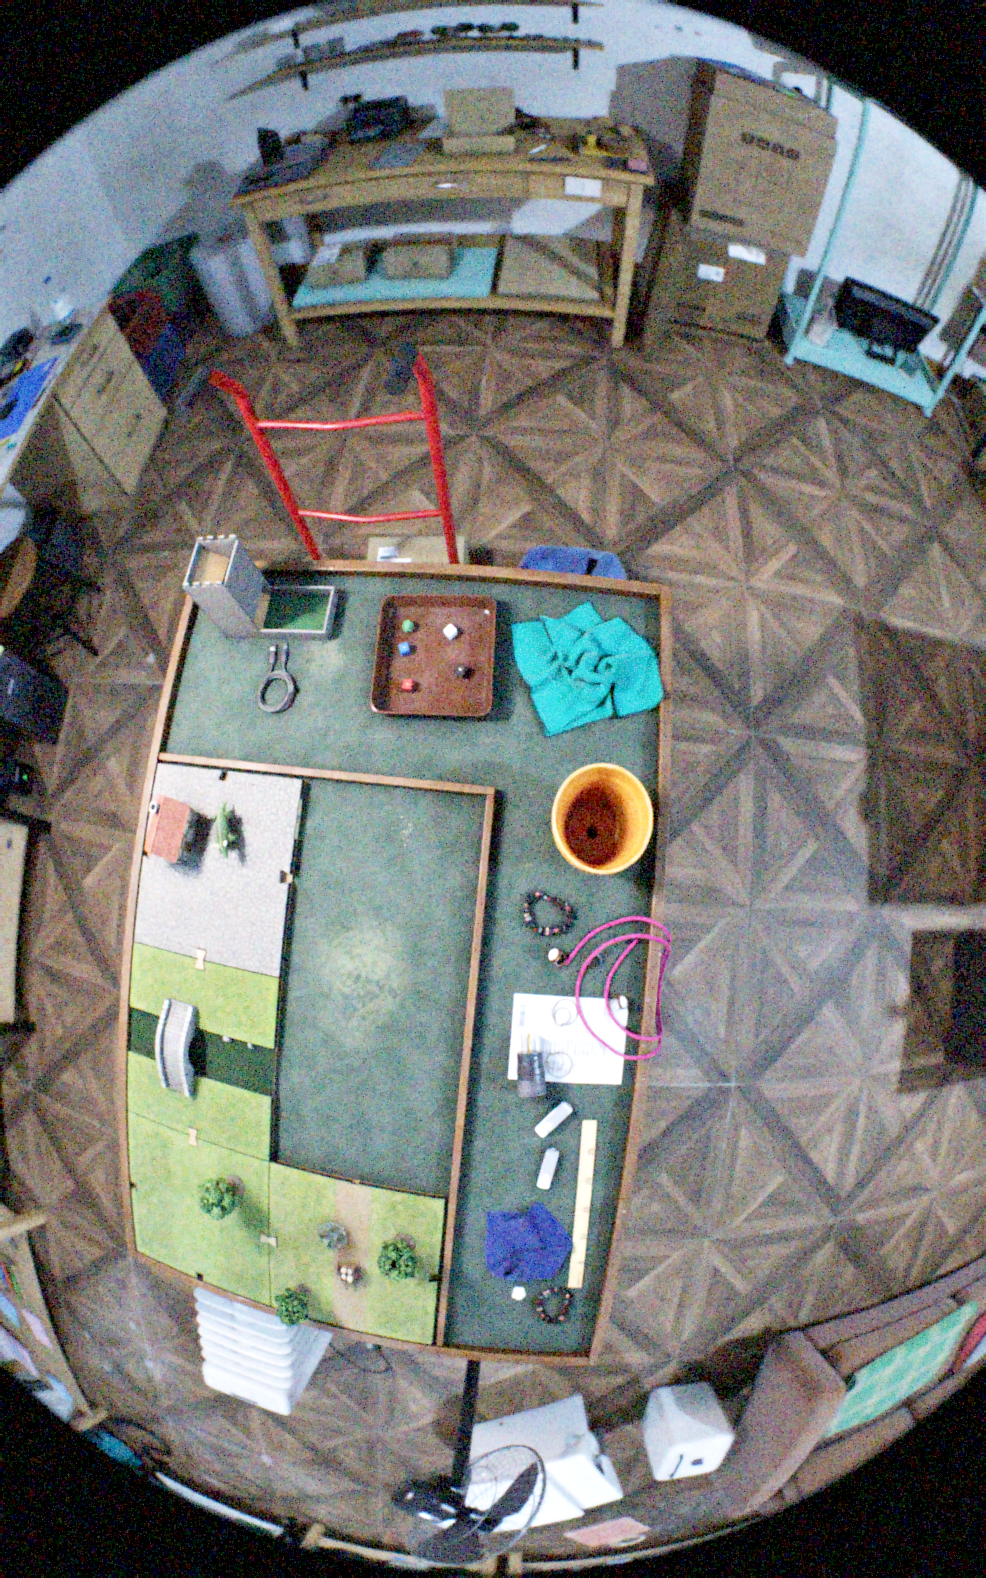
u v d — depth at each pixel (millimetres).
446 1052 928
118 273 1993
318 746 1042
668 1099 1582
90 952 1722
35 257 1332
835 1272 1389
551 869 984
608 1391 1341
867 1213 1433
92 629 1982
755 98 945
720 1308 1401
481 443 2063
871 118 859
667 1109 1575
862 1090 1541
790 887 1695
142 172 1492
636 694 1039
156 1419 1234
